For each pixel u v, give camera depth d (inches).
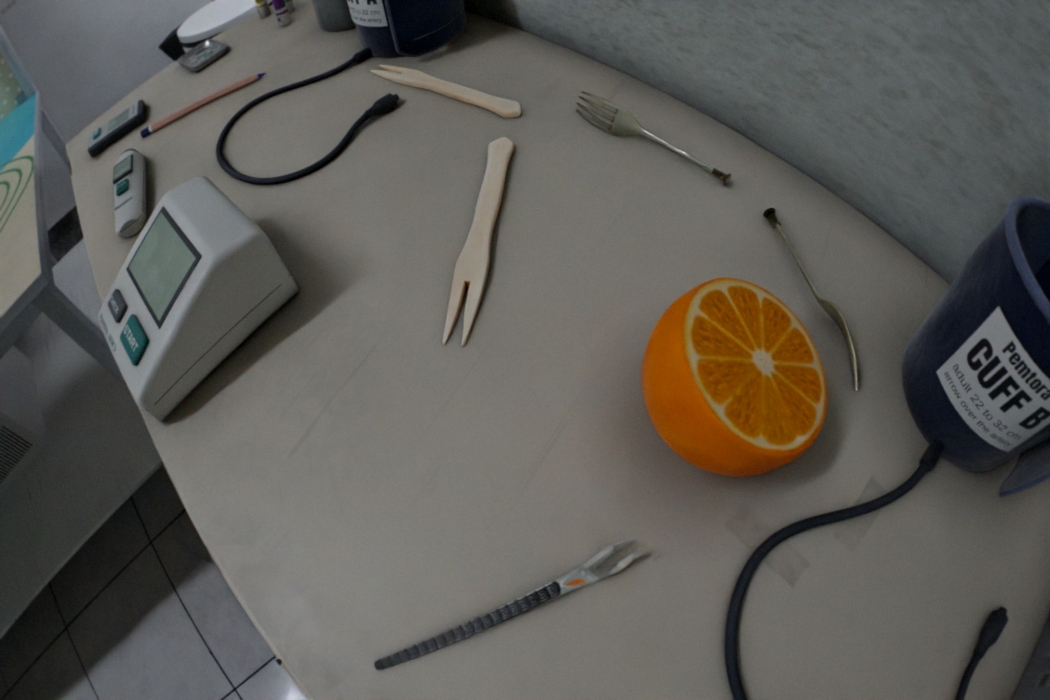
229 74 22.16
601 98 16.68
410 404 12.82
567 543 11.10
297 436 12.59
